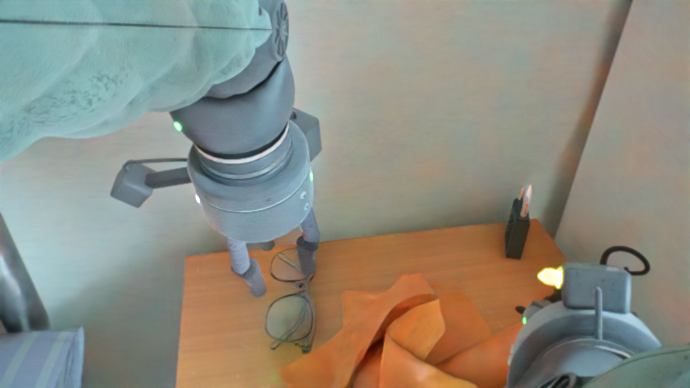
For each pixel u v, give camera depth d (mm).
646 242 540
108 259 641
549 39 573
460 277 587
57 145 544
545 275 507
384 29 534
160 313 709
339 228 677
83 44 126
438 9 532
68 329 482
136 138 555
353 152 614
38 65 112
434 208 686
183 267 669
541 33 567
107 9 138
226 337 517
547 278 506
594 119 604
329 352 494
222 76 235
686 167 481
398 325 375
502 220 721
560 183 700
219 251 665
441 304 539
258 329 525
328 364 486
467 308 536
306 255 453
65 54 119
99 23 133
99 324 701
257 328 526
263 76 287
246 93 300
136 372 770
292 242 677
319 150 420
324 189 637
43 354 450
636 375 147
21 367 431
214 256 608
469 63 573
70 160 557
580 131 655
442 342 506
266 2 266
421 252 619
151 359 759
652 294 539
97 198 589
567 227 678
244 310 545
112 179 579
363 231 688
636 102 535
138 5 150
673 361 141
